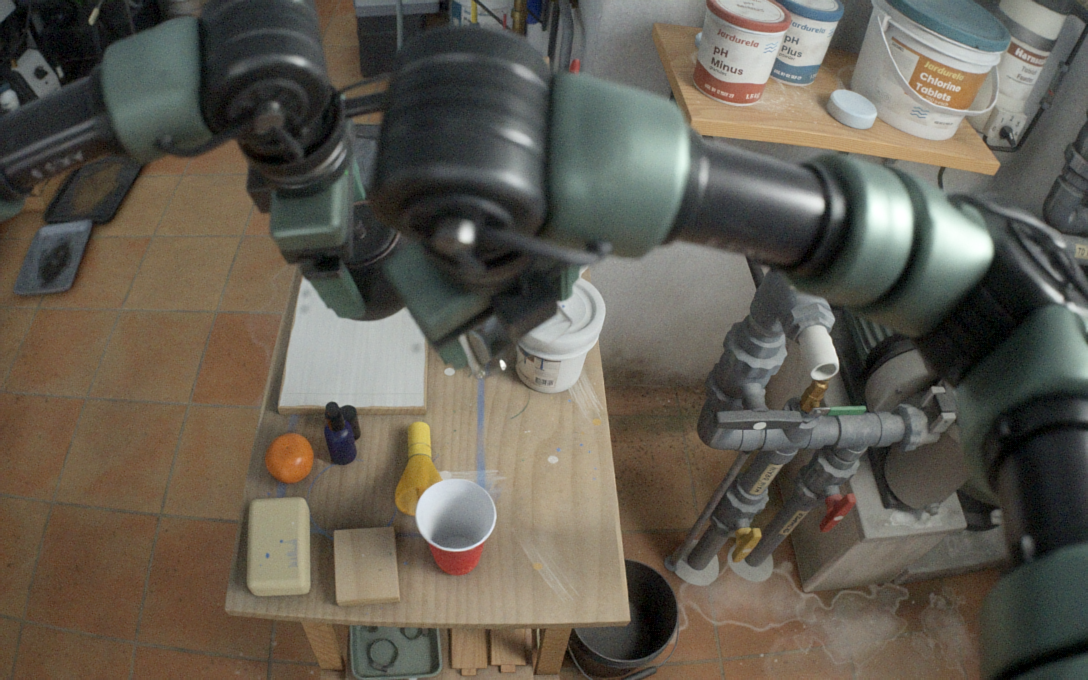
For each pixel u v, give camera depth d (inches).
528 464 33.56
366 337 36.76
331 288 19.54
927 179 53.64
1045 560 8.39
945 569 59.34
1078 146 37.88
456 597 28.95
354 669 41.29
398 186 9.54
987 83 39.21
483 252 11.78
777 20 33.23
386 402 34.28
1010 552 9.91
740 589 60.29
